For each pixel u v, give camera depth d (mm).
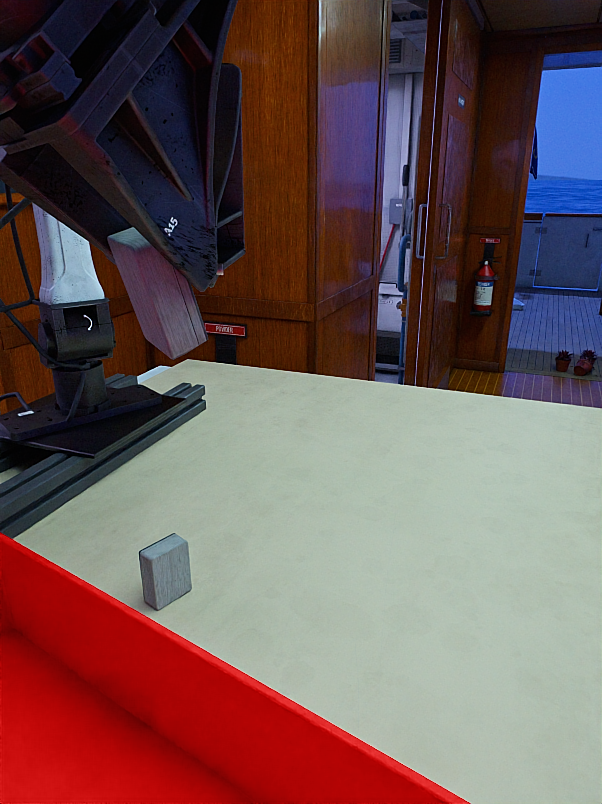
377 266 1877
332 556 557
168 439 811
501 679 420
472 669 428
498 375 3974
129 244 234
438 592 508
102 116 181
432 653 443
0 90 195
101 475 700
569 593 507
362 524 609
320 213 1373
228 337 1536
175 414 848
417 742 373
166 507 642
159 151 207
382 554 560
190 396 867
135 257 230
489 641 454
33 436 706
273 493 670
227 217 326
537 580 523
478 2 2843
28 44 173
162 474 714
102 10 184
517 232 3698
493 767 357
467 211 3708
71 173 245
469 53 2698
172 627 469
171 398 830
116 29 199
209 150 225
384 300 3826
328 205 1415
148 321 260
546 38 3318
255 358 1531
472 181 3704
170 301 244
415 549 568
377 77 1637
